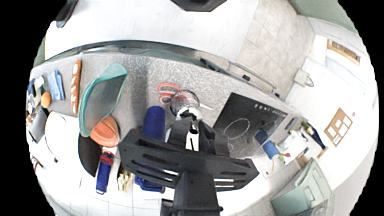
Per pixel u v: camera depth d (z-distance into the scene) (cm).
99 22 11.7
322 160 84.8
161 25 22.7
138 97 28.3
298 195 33.5
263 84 150.0
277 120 58.3
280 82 155.6
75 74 12.4
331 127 79.5
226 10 22.6
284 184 68.6
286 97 187.1
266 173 76.0
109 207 21.7
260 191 59.8
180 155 6.9
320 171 54.9
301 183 37.8
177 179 8.4
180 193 6.5
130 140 7.0
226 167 8.0
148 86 27.2
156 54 55.9
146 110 32.1
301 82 139.5
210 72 29.4
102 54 15.8
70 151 14.9
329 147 77.1
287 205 37.0
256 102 41.7
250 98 39.4
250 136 59.9
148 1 15.0
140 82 25.6
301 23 71.9
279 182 70.2
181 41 28.2
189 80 29.6
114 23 15.5
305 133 136.0
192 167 7.6
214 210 5.0
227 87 34.2
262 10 68.9
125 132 35.3
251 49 107.9
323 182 39.3
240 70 126.0
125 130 34.7
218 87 33.5
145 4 15.5
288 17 69.9
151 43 80.8
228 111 40.9
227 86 34.0
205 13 22.8
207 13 22.9
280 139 89.6
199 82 30.8
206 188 6.7
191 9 20.5
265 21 80.4
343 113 53.8
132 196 34.3
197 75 29.1
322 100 102.0
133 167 7.4
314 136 109.4
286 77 150.8
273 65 129.1
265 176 73.0
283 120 61.7
